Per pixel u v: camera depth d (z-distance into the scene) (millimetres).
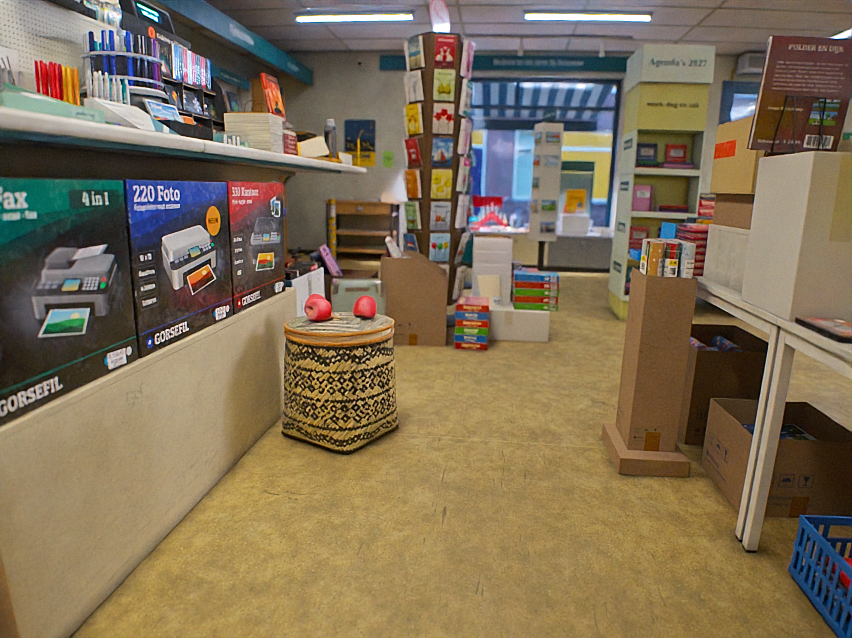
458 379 2800
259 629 1167
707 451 1897
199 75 1981
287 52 7281
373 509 1638
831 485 1588
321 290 2800
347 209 7122
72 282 1109
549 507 1669
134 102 1472
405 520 1587
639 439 1911
